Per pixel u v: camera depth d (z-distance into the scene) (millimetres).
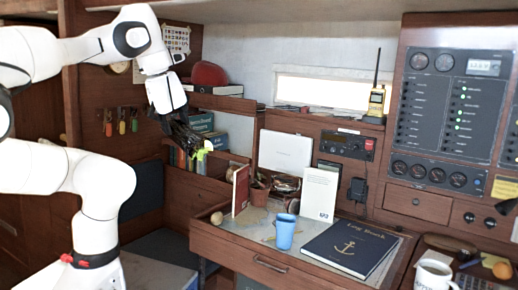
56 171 751
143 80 1696
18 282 2142
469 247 1133
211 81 1699
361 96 1520
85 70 1442
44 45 685
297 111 1536
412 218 1289
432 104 1186
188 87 1715
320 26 1613
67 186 855
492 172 1125
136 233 1834
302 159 1453
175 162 1884
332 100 1596
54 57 705
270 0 1082
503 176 1109
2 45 626
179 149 1848
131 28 860
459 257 1115
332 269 1037
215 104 1618
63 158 775
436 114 1185
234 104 1557
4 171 661
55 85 2028
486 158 1125
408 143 1251
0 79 631
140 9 907
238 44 1865
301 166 1461
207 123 1919
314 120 1440
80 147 1458
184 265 1596
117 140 1634
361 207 1393
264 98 1815
